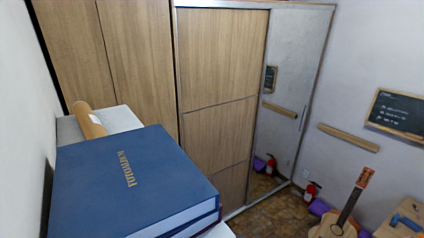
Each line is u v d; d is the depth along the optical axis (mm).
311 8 1686
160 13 1079
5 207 190
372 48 1725
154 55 1146
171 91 1289
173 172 341
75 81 991
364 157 1985
